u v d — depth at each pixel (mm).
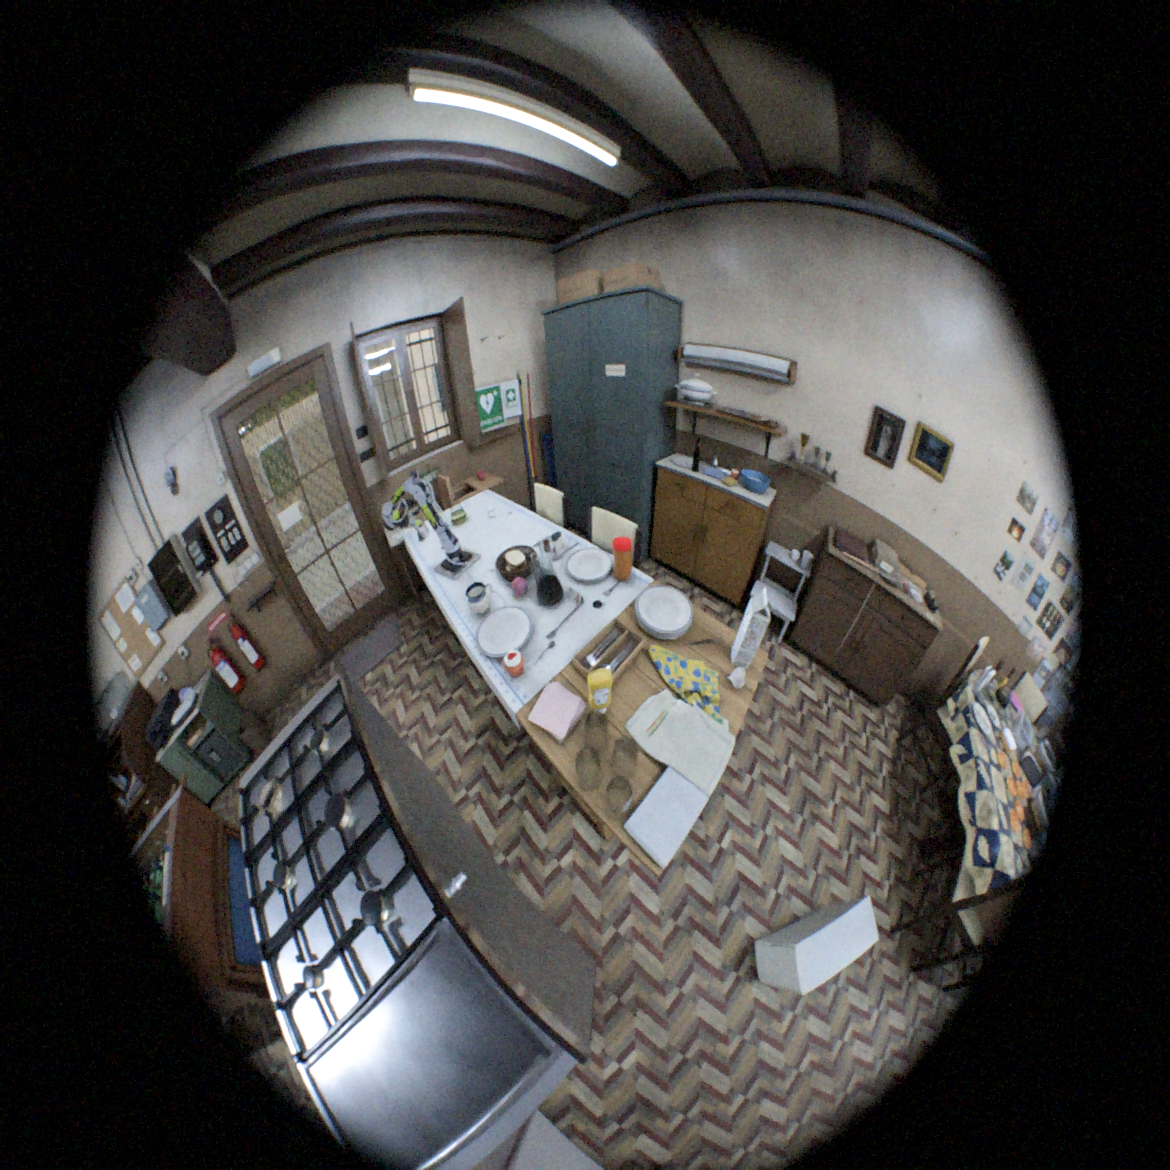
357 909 334
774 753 1344
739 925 805
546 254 1962
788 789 1185
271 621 1450
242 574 1126
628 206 1316
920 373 598
